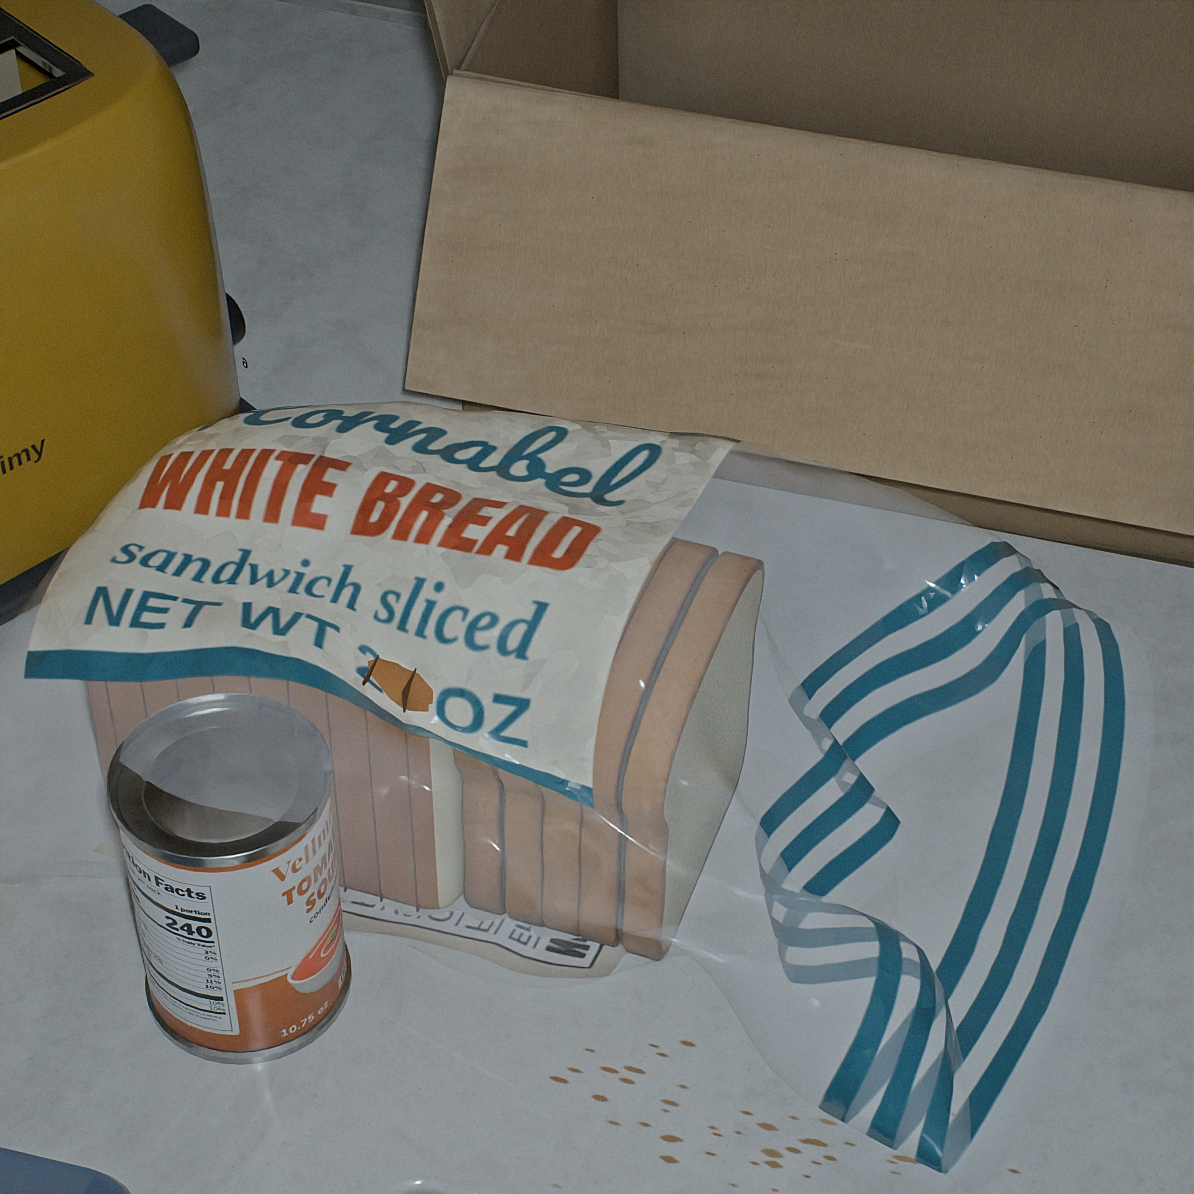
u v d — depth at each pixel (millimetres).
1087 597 978
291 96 1226
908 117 1163
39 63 904
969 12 1118
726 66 1169
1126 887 874
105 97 884
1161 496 902
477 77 930
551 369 944
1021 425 908
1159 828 893
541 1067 819
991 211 894
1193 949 855
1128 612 972
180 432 973
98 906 865
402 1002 837
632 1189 786
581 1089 812
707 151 913
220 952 781
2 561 939
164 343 943
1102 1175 790
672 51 1170
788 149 906
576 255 932
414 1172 790
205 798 770
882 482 1002
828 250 910
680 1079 815
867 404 919
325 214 1156
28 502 932
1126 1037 828
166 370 951
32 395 907
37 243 875
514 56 1015
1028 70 1130
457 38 938
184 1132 800
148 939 796
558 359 942
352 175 1178
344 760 815
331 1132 800
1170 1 1088
